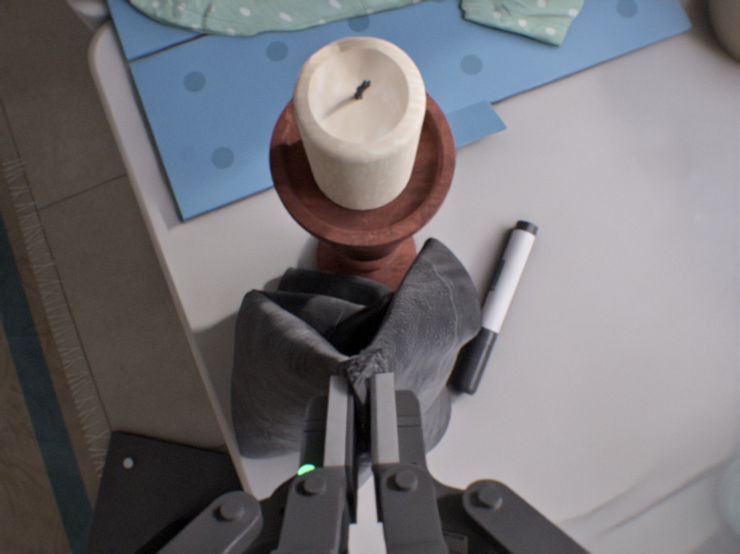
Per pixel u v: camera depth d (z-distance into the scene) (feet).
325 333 1.347
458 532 0.418
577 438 1.407
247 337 0.982
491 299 1.408
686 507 1.384
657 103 1.538
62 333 3.876
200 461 3.703
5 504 3.692
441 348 0.650
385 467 0.465
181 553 0.397
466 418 1.413
